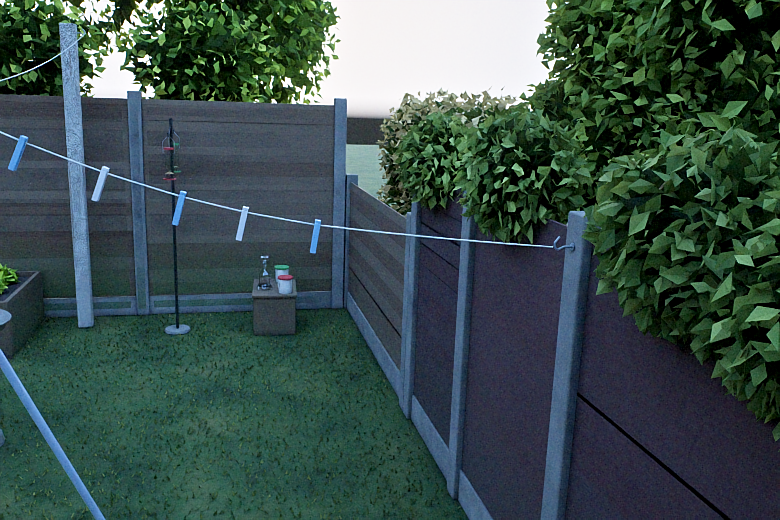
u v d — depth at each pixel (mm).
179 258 5710
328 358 4922
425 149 3235
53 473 3298
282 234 5862
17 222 5365
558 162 2312
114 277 5623
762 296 1135
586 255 1999
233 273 5840
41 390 4215
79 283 5285
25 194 5336
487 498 2842
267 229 5822
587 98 2745
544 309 2302
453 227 3217
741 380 1236
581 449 2072
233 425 3857
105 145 5391
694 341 1354
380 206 4743
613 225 1639
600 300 1953
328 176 5844
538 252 2339
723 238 1325
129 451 3531
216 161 5609
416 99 5358
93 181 5427
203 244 5730
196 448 3588
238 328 5497
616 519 1887
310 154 5770
